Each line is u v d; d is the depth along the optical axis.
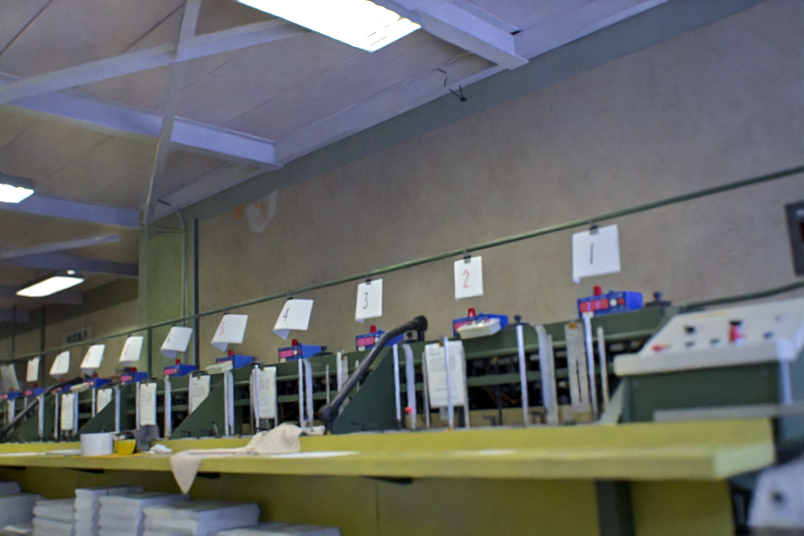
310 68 4.782
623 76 3.991
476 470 2.060
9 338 13.937
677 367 2.074
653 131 3.843
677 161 3.739
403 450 2.726
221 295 6.449
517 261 4.357
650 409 2.138
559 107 4.255
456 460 2.111
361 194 5.337
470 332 3.137
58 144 5.767
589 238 3.016
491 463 2.027
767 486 1.246
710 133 3.633
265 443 3.201
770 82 3.453
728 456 1.666
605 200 3.999
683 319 2.477
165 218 7.279
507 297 4.382
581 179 4.113
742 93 3.541
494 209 4.508
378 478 2.661
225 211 6.553
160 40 4.315
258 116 5.483
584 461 1.836
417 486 2.755
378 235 5.178
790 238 2.313
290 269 5.818
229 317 4.719
